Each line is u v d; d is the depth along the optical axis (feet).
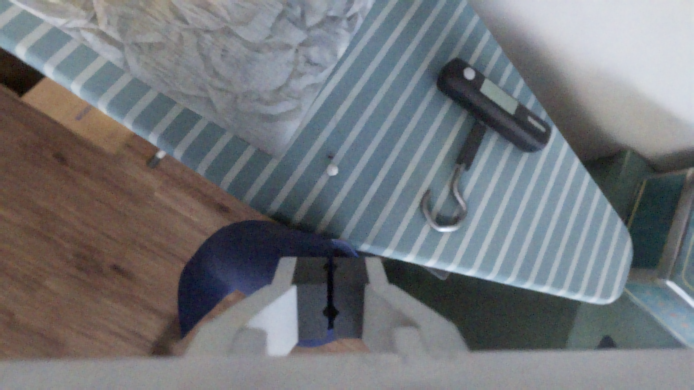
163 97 0.803
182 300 1.176
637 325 1.400
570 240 1.114
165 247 3.220
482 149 1.068
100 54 0.774
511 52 1.535
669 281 1.164
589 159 1.841
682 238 1.211
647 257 1.268
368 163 0.938
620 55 1.294
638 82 1.345
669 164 1.595
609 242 1.167
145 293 3.106
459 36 1.119
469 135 1.043
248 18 0.901
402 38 1.047
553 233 1.097
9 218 2.896
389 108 0.989
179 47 0.832
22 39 0.735
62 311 2.898
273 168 0.854
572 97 1.565
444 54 1.087
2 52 2.481
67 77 0.751
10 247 2.865
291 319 0.255
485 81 0.990
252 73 0.877
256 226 0.787
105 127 2.825
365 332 0.267
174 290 3.181
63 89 2.180
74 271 2.972
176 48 0.829
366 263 0.291
